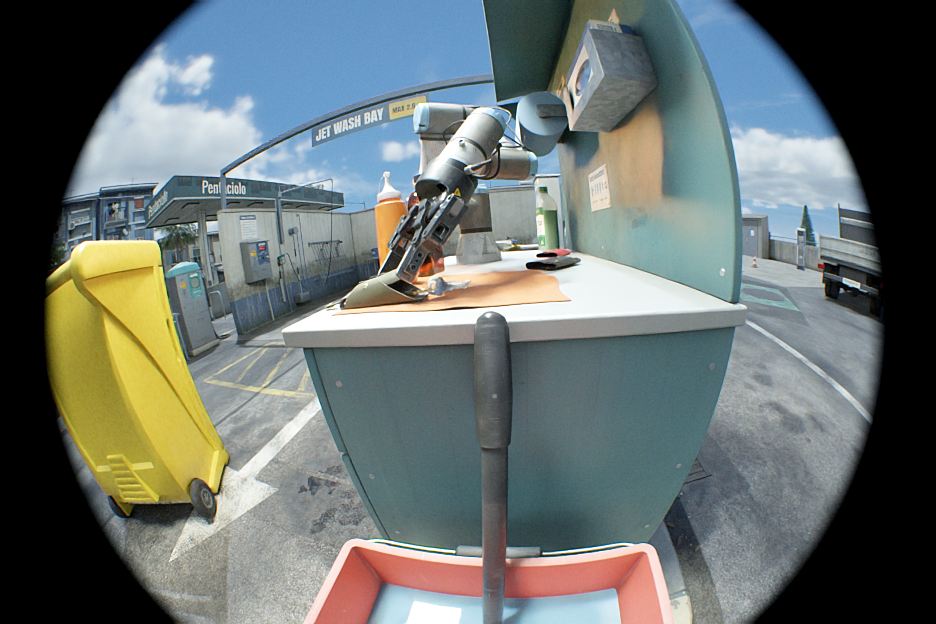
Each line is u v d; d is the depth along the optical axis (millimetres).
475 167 313
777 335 1782
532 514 320
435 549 257
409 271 302
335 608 159
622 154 416
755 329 2053
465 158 333
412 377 277
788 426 775
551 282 370
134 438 502
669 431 256
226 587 419
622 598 176
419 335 249
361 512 949
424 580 232
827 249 2090
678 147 242
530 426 275
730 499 631
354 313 308
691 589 376
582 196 742
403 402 288
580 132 627
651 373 240
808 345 1374
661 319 212
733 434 956
